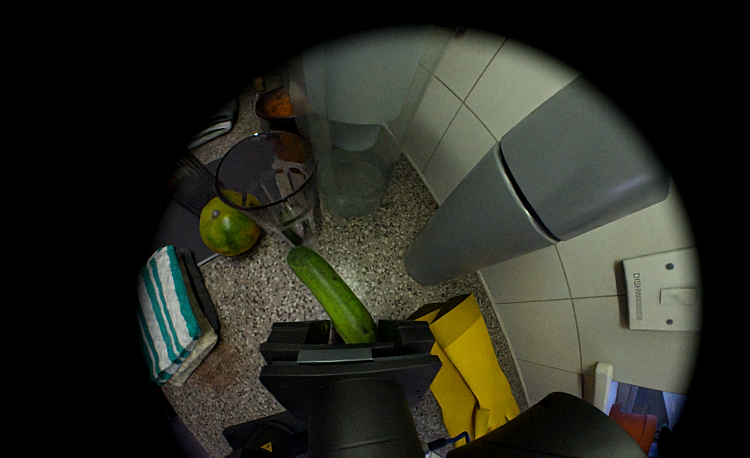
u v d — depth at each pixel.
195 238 0.108
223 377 0.125
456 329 0.226
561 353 0.207
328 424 0.053
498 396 0.253
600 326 0.136
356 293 0.207
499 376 0.264
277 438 0.122
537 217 0.064
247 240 0.124
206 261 0.119
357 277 0.209
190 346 0.087
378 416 0.061
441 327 0.216
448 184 0.223
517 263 0.208
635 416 0.133
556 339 0.206
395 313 0.227
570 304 0.164
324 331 0.137
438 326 0.214
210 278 0.125
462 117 0.130
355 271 0.208
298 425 0.155
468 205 0.089
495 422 0.245
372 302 0.215
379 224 0.222
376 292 0.218
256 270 0.155
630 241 0.077
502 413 0.254
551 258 0.160
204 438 0.093
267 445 0.104
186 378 0.093
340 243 0.201
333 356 0.073
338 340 0.196
